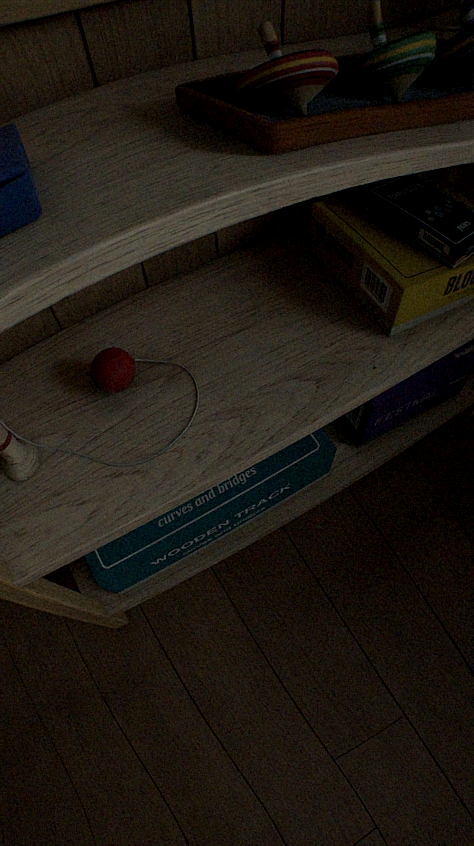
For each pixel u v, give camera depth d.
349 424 0.769
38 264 0.174
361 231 0.478
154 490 0.434
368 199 0.477
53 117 0.278
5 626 0.775
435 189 0.476
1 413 0.491
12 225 0.185
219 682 0.718
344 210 0.499
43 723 0.677
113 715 0.692
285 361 0.496
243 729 0.671
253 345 0.509
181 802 0.601
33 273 0.171
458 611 0.738
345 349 0.499
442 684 0.673
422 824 0.557
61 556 0.407
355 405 0.478
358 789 0.593
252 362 0.498
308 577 0.801
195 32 0.306
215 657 0.741
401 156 0.211
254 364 0.497
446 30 0.357
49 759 0.640
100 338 0.531
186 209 0.184
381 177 0.220
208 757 0.646
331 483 0.754
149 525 0.622
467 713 0.637
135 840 0.571
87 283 0.189
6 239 0.188
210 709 0.693
